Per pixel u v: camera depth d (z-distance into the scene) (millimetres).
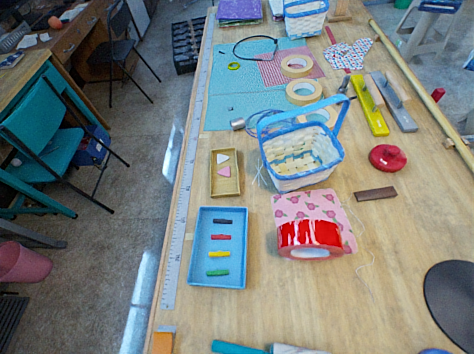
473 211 521
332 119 702
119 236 1474
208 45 1108
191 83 2329
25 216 1661
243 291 491
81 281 1343
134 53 2566
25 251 1251
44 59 1358
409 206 546
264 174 651
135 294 1264
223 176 661
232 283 500
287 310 461
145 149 1885
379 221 536
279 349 397
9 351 1188
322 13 928
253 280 500
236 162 663
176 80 2395
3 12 1627
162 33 3070
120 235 1477
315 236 407
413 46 1948
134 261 1369
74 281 1349
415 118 693
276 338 438
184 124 1995
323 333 433
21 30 1684
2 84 1205
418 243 499
